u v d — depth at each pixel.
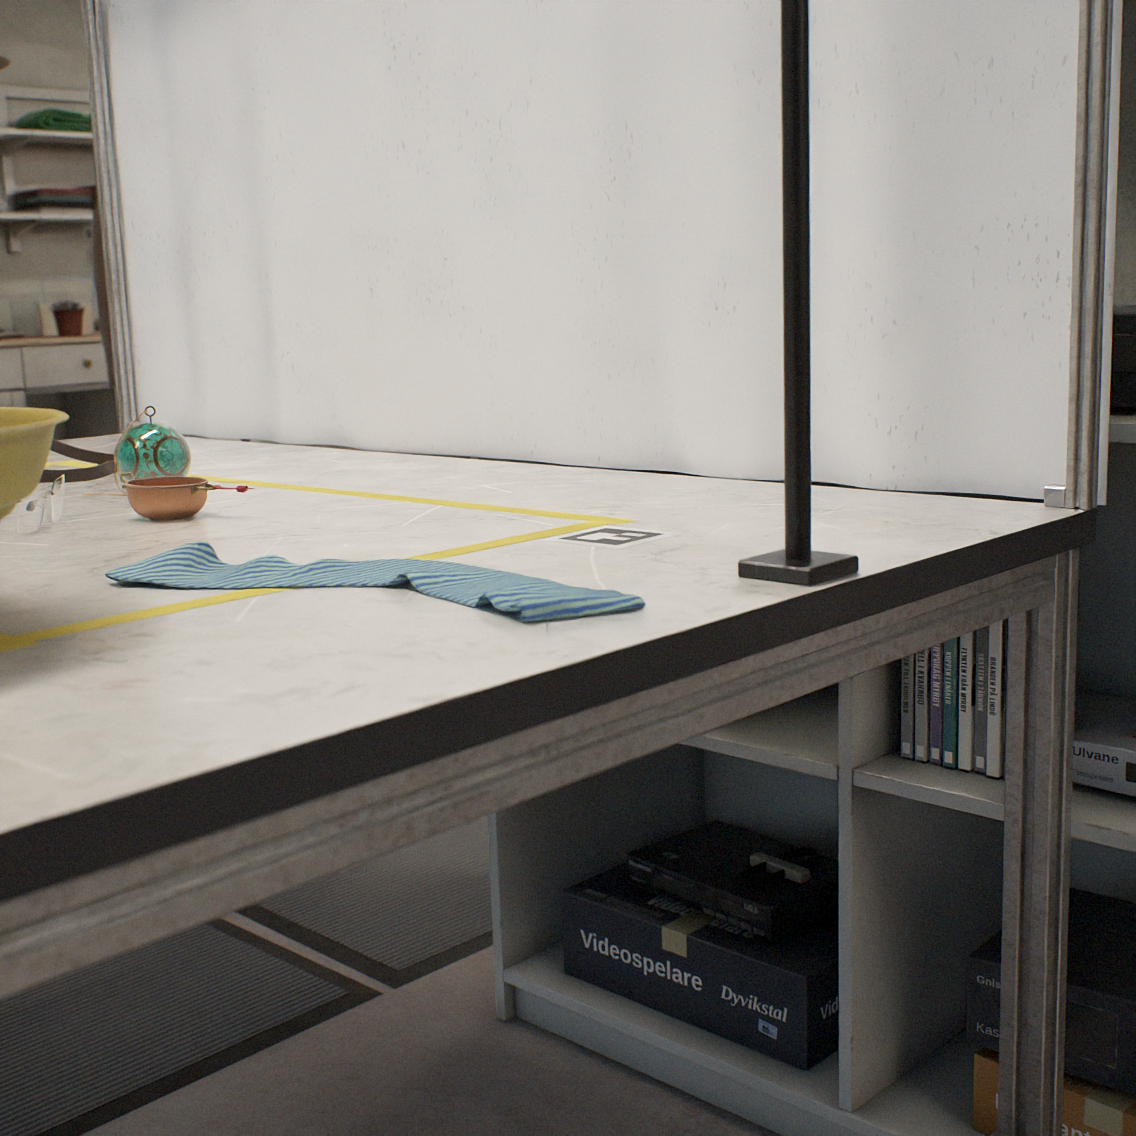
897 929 1.687
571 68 1.599
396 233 1.835
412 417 1.872
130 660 0.840
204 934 2.361
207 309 2.154
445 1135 1.782
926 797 1.522
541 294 1.693
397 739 0.715
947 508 1.283
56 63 6.148
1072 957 1.575
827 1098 1.690
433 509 1.385
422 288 1.825
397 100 1.798
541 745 0.804
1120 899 1.716
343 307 1.939
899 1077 1.728
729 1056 1.789
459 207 1.767
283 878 0.686
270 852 0.691
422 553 1.152
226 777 0.645
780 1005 1.759
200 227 2.133
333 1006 2.112
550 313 1.684
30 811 0.594
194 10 2.059
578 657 0.810
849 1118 1.655
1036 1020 1.318
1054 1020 1.335
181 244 2.191
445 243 1.792
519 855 2.040
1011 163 1.291
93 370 5.664
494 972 2.205
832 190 1.418
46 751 0.673
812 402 1.473
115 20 2.202
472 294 1.775
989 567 1.130
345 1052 1.987
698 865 1.938
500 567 1.083
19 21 6.019
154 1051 1.997
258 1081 1.921
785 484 1.002
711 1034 1.843
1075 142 1.203
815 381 1.468
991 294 1.324
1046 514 1.233
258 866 0.677
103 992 2.174
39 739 0.692
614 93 1.565
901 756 1.610
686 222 1.532
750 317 1.488
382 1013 2.091
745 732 1.725
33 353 5.486
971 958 1.587
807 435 0.992
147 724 0.711
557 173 1.641
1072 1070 1.532
